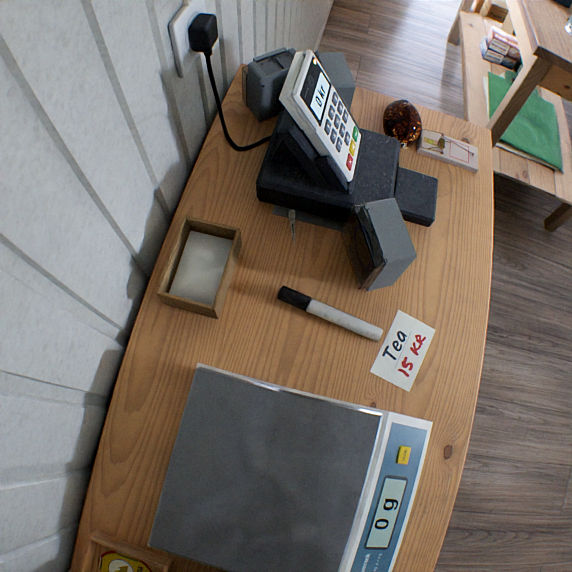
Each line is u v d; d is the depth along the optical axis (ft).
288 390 1.392
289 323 1.633
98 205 1.212
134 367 1.565
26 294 0.912
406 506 1.319
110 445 1.463
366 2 6.621
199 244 1.654
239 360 1.584
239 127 1.930
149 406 1.519
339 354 1.597
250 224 1.764
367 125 1.952
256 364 1.581
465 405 1.531
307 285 1.683
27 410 0.993
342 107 1.507
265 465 1.273
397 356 1.593
